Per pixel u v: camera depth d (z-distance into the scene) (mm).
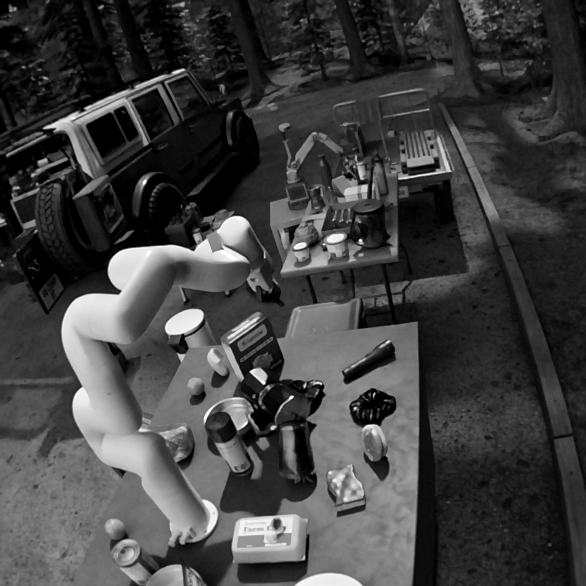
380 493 1028
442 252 3736
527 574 1502
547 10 4709
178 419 1434
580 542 1434
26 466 2844
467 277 3353
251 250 1171
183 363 1684
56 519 2381
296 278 4021
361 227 2368
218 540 1023
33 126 4006
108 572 988
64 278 3465
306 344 1586
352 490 1029
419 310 3188
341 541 947
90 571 996
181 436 1261
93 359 830
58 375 3761
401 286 3495
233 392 1478
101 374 828
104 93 4304
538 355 2354
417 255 3798
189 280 1018
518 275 2998
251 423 1250
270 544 909
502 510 1802
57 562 2099
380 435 1081
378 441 1067
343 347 1520
